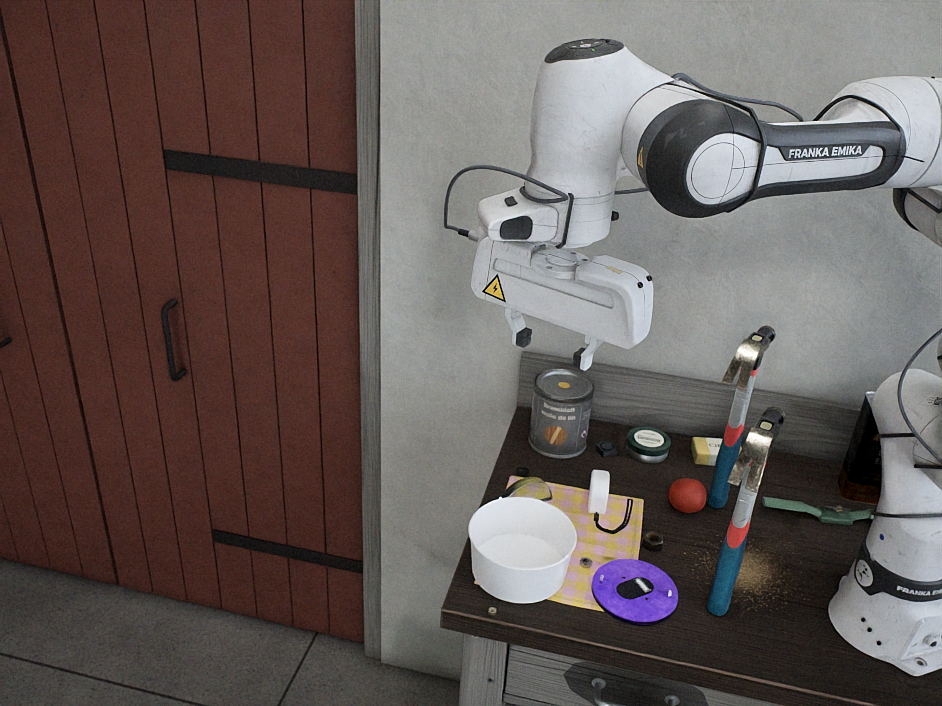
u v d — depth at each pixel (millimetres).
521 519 1378
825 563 1380
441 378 1779
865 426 1461
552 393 1542
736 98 835
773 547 1407
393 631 2180
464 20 1428
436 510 1954
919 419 1093
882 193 1401
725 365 1612
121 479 2209
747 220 1474
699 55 1368
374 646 2237
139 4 1590
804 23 1311
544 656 1293
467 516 1940
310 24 1532
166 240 1825
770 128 723
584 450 1622
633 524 1437
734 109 711
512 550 1353
